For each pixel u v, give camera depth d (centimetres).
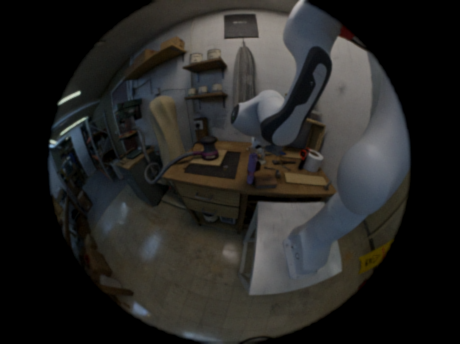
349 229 7.9
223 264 68.3
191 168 62.4
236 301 31.8
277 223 32.8
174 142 83.9
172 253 71.8
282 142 20.9
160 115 64.4
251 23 25.9
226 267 65.4
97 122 126.2
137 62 39.4
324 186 43.8
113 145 151.2
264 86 66.1
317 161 50.7
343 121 33.7
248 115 26.5
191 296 33.0
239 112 25.8
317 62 6.2
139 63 40.8
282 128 18.1
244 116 26.4
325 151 56.7
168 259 64.5
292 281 12.7
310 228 18.6
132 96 81.4
